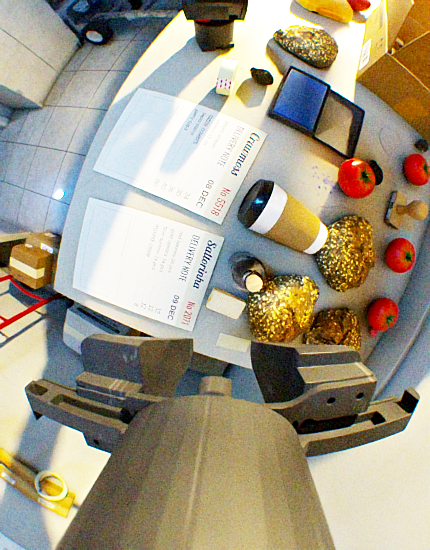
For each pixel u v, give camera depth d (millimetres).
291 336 291
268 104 241
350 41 191
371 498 154
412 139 242
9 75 441
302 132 249
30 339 801
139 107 237
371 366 323
